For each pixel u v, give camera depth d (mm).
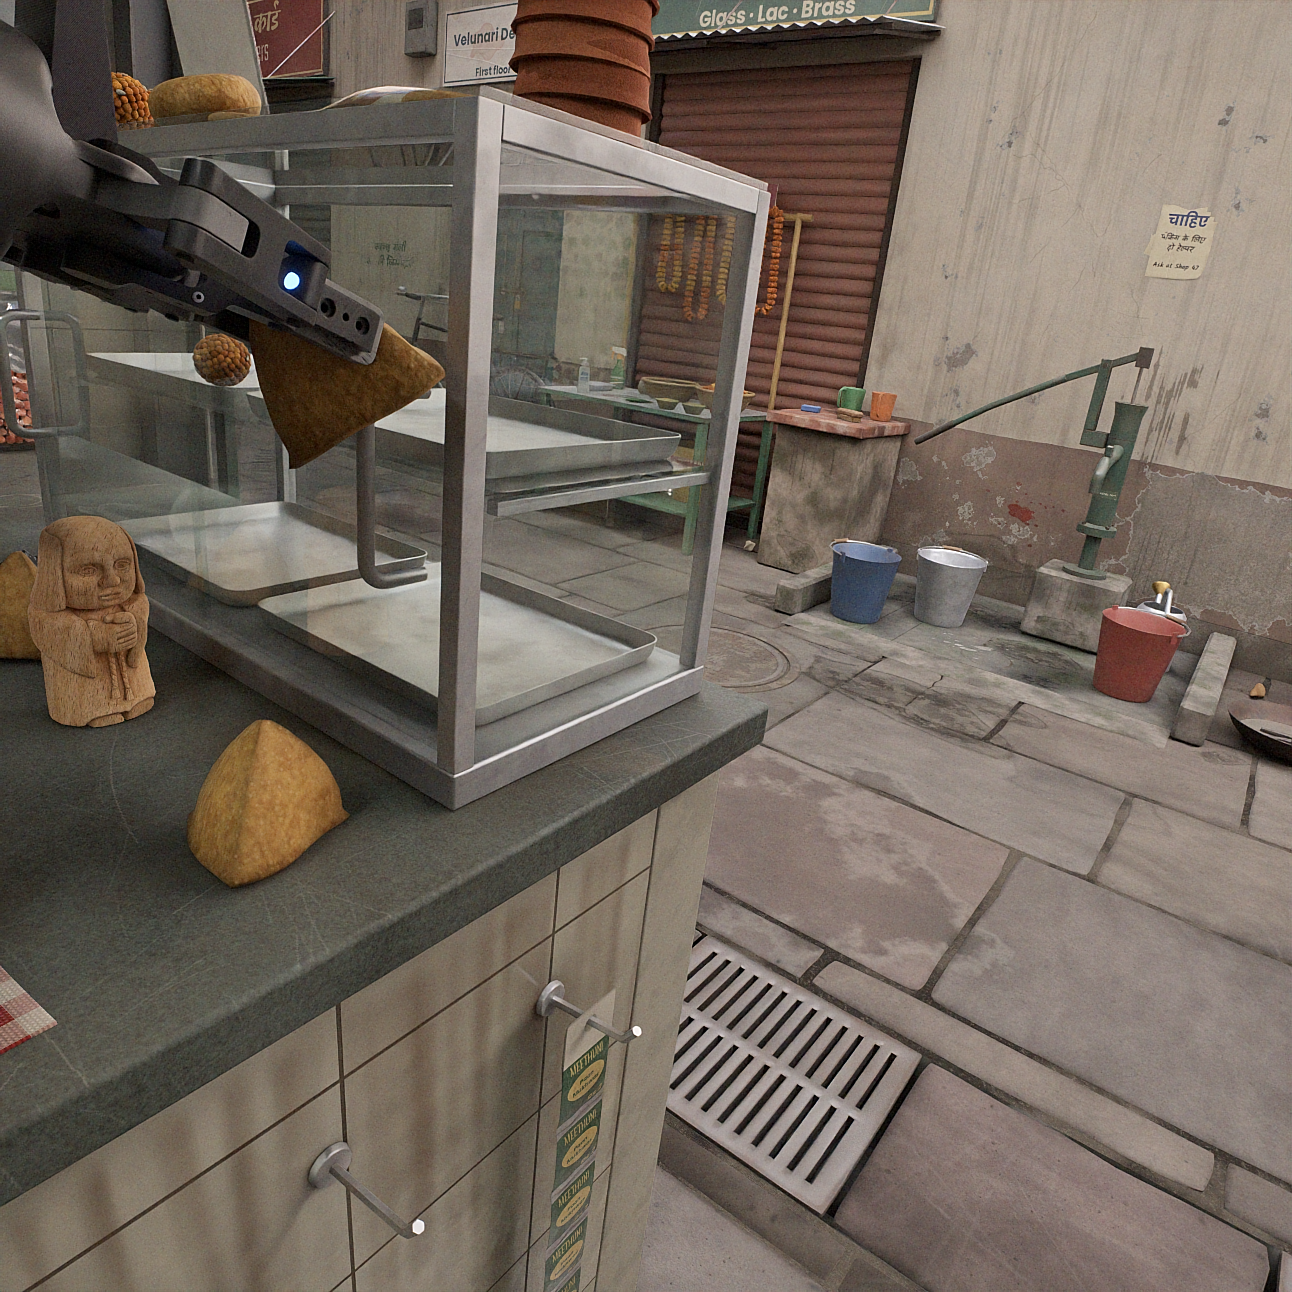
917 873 1938
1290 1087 1434
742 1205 1157
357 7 5699
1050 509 3838
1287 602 3368
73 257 244
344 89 5956
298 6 5964
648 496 4478
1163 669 2973
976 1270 1098
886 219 4003
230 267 236
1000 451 3910
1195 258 3287
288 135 413
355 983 370
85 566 464
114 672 492
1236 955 1766
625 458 527
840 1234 1135
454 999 465
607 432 607
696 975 1566
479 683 554
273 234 248
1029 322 3710
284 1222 408
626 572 3877
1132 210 3378
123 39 1172
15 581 558
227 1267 386
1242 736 2877
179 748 486
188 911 364
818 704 2752
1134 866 2051
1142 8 3187
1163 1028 1546
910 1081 1434
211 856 383
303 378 332
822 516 3979
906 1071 1402
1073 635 3488
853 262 4182
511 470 454
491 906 432
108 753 472
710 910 1744
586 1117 559
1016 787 2367
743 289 526
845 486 3877
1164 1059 1474
